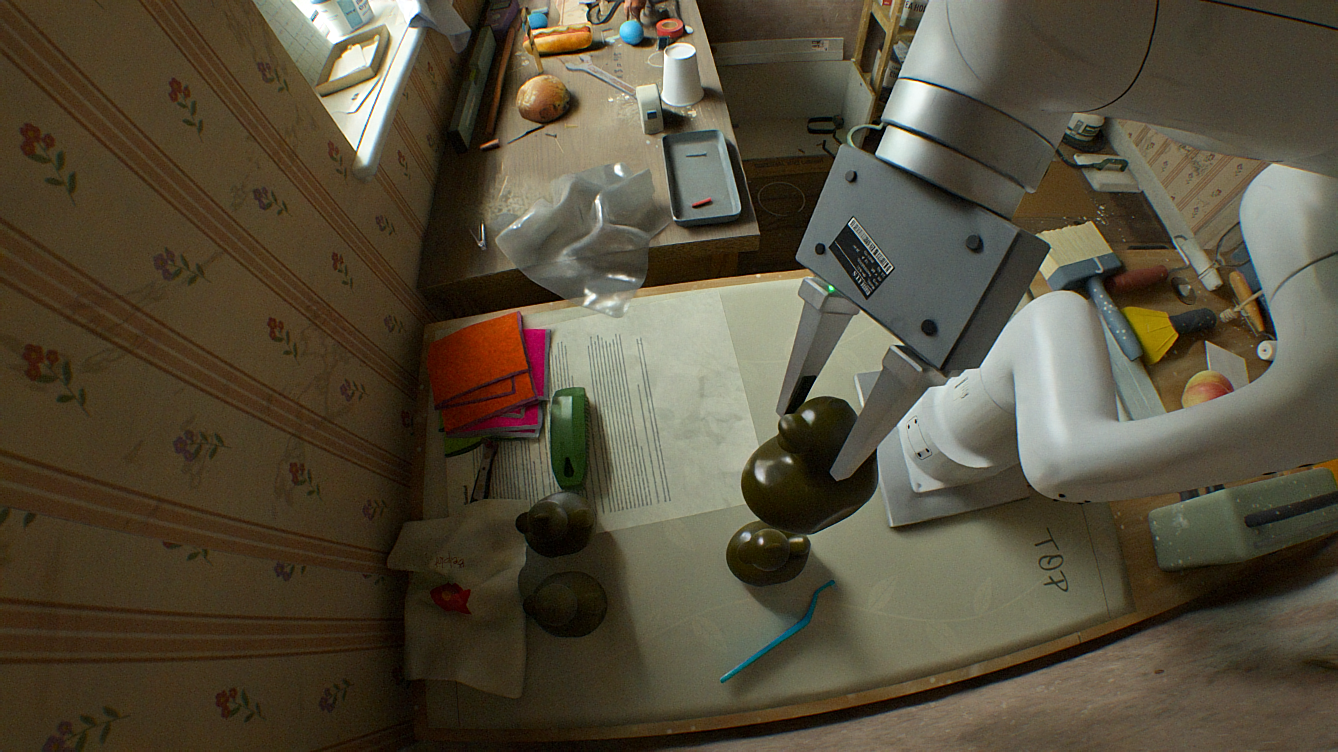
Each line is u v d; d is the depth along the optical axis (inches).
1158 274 25.50
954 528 21.95
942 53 6.32
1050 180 70.25
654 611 21.41
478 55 34.82
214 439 13.27
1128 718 11.24
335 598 18.17
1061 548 21.15
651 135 32.20
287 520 16.27
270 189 16.38
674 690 20.11
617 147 31.92
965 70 6.09
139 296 10.59
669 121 32.68
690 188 29.96
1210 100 3.96
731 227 28.81
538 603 18.74
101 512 8.88
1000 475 22.09
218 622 12.09
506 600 20.10
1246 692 9.37
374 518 22.14
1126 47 4.01
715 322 26.48
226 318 14.17
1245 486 16.16
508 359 25.41
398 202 27.16
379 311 24.70
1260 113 3.78
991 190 6.93
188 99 11.82
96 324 9.16
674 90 32.19
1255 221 7.78
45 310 7.68
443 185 31.77
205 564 12.10
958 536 21.80
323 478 18.83
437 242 29.80
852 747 16.09
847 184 9.10
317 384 19.15
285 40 23.74
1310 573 16.56
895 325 8.58
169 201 11.54
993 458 19.66
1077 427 11.66
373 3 30.06
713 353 25.82
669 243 28.57
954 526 21.99
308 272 18.91
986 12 4.65
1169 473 9.22
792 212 68.64
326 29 28.65
